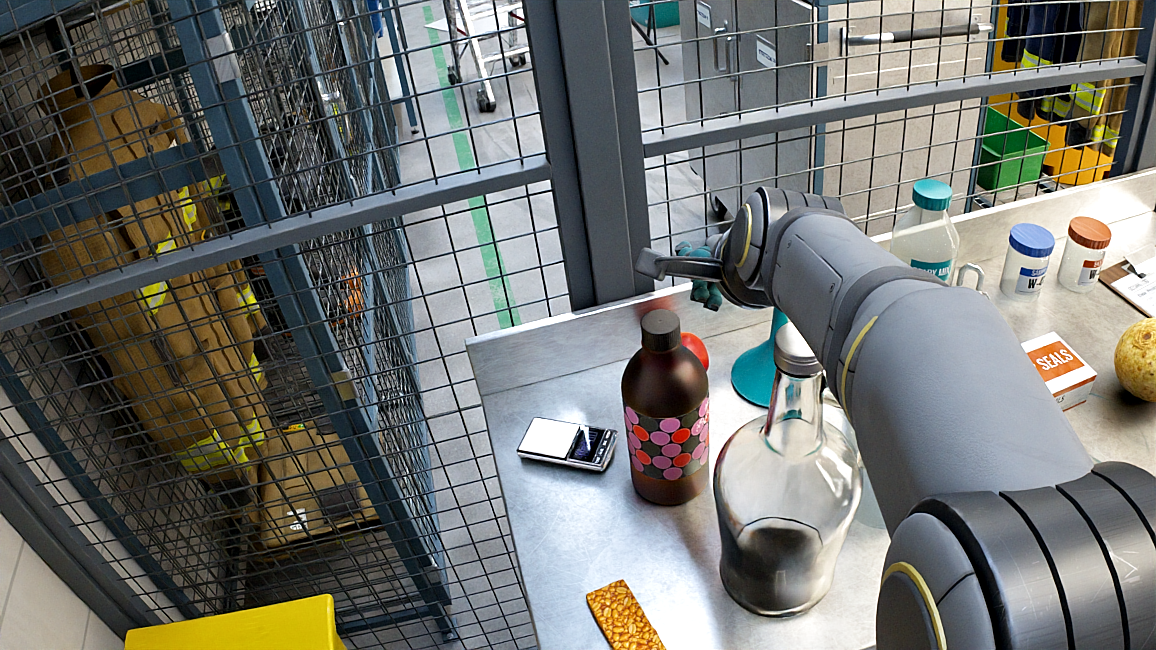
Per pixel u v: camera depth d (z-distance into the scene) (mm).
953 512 176
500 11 3969
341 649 1105
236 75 847
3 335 1001
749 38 2029
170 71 667
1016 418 198
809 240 366
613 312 948
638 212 903
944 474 198
